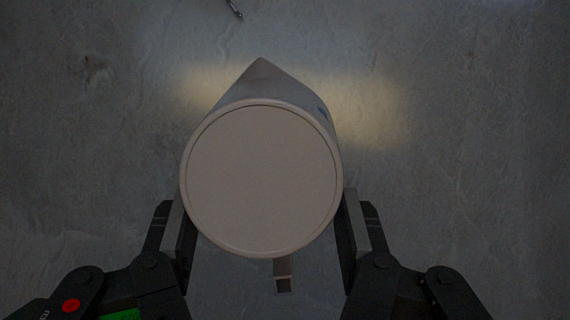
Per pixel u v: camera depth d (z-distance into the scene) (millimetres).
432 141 526
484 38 521
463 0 519
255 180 152
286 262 231
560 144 527
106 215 529
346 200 168
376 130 525
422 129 525
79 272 133
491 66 522
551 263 533
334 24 520
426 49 521
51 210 528
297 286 533
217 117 147
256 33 520
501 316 536
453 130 526
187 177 152
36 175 527
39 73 521
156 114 524
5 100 523
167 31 520
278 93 164
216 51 521
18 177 527
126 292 135
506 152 527
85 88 522
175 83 522
